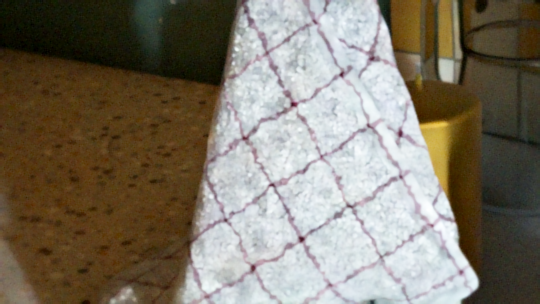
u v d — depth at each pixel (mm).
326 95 735
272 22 734
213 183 746
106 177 1051
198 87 1210
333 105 735
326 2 745
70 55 1291
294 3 732
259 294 746
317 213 737
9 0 1308
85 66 1270
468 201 849
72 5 1271
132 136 1120
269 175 737
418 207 738
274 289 745
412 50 1102
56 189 1036
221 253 745
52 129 1140
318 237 737
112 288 818
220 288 747
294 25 733
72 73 1255
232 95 740
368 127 737
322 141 736
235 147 741
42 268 925
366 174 737
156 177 1047
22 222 988
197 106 1171
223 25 1194
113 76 1244
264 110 736
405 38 1101
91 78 1242
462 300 865
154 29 1233
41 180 1051
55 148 1104
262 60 735
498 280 886
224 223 743
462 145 834
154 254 857
